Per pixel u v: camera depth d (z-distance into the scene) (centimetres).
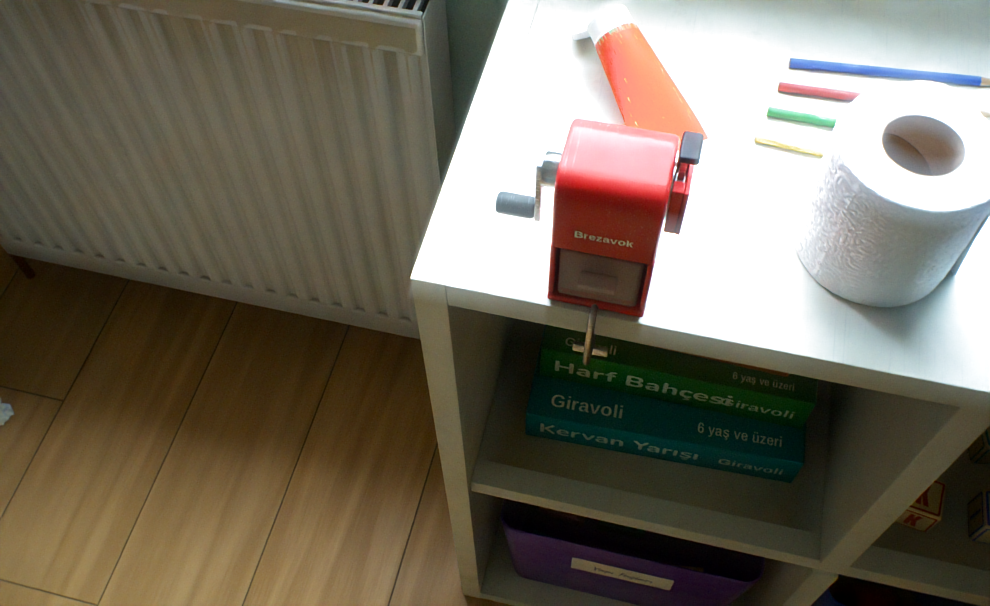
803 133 69.9
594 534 129.4
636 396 93.8
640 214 53.0
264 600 128.4
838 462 90.1
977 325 60.9
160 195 120.1
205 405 144.4
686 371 89.0
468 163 68.8
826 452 95.7
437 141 99.1
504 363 101.7
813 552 90.2
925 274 58.7
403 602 128.1
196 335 151.1
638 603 123.2
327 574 130.2
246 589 129.3
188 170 113.5
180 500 136.3
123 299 155.0
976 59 73.7
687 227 65.4
